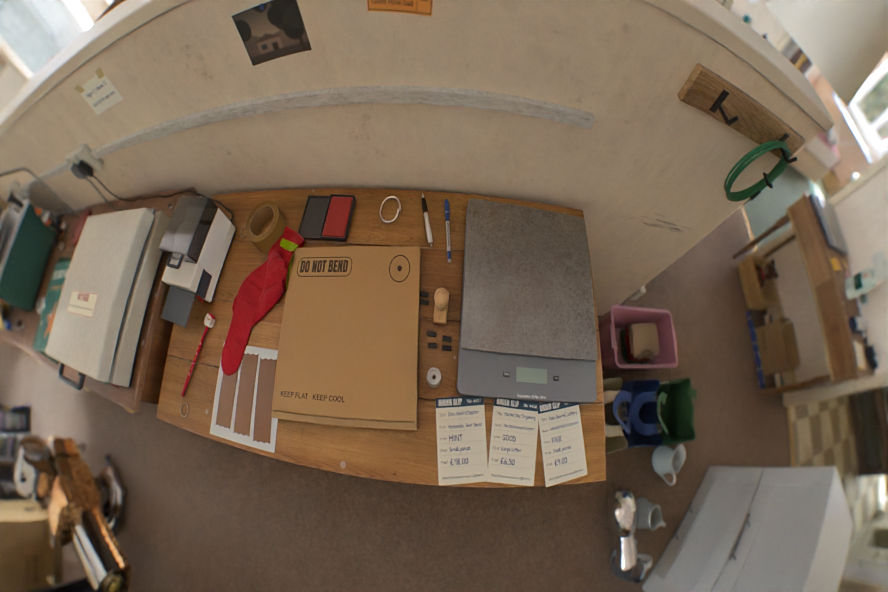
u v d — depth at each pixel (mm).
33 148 369
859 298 729
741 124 377
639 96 428
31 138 340
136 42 299
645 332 1292
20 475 487
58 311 412
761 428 1248
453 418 557
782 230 1799
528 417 562
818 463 1132
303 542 1078
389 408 538
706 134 445
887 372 528
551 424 557
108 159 519
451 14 366
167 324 610
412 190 711
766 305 1399
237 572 994
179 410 524
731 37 269
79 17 1416
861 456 1048
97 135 437
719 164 496
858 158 1691
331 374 552
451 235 676
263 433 526
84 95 332
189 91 426
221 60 390
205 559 988
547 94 470
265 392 551
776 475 745
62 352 383
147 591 864
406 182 715
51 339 387
